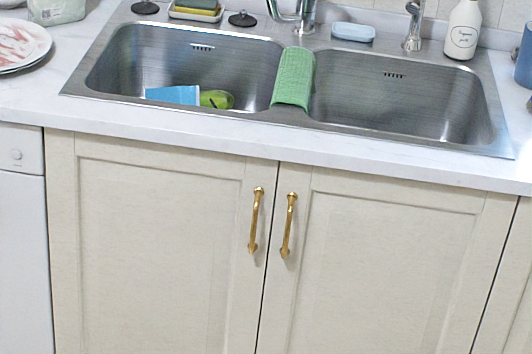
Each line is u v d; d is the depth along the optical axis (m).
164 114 1.637
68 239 1.775
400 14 2.041
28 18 1.923
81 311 1.880
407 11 1.929
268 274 1.764
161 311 1.850
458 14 1.919
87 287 1.847
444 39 2.056
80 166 1.687
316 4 1.972
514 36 2.031
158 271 1.793
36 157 1.674
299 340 1.855
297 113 1.682
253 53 1.984
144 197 1.700
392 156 1.592
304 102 1.717
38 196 1.727
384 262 1.719
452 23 1.937
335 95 2.012
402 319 1.790
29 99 1.636
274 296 1.792
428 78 1.968
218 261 1.766
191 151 1.633
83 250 1.796
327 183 1.637
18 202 1.741
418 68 1.959
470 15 1.911
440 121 2.014
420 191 1.623
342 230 1.690
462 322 1.776
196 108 1.660
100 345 1.926
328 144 1.604
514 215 1.633
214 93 1.945
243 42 1.974
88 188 1.710
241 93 2.033
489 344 1.800
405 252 1.701
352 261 1.726
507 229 1.646
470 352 1.827
